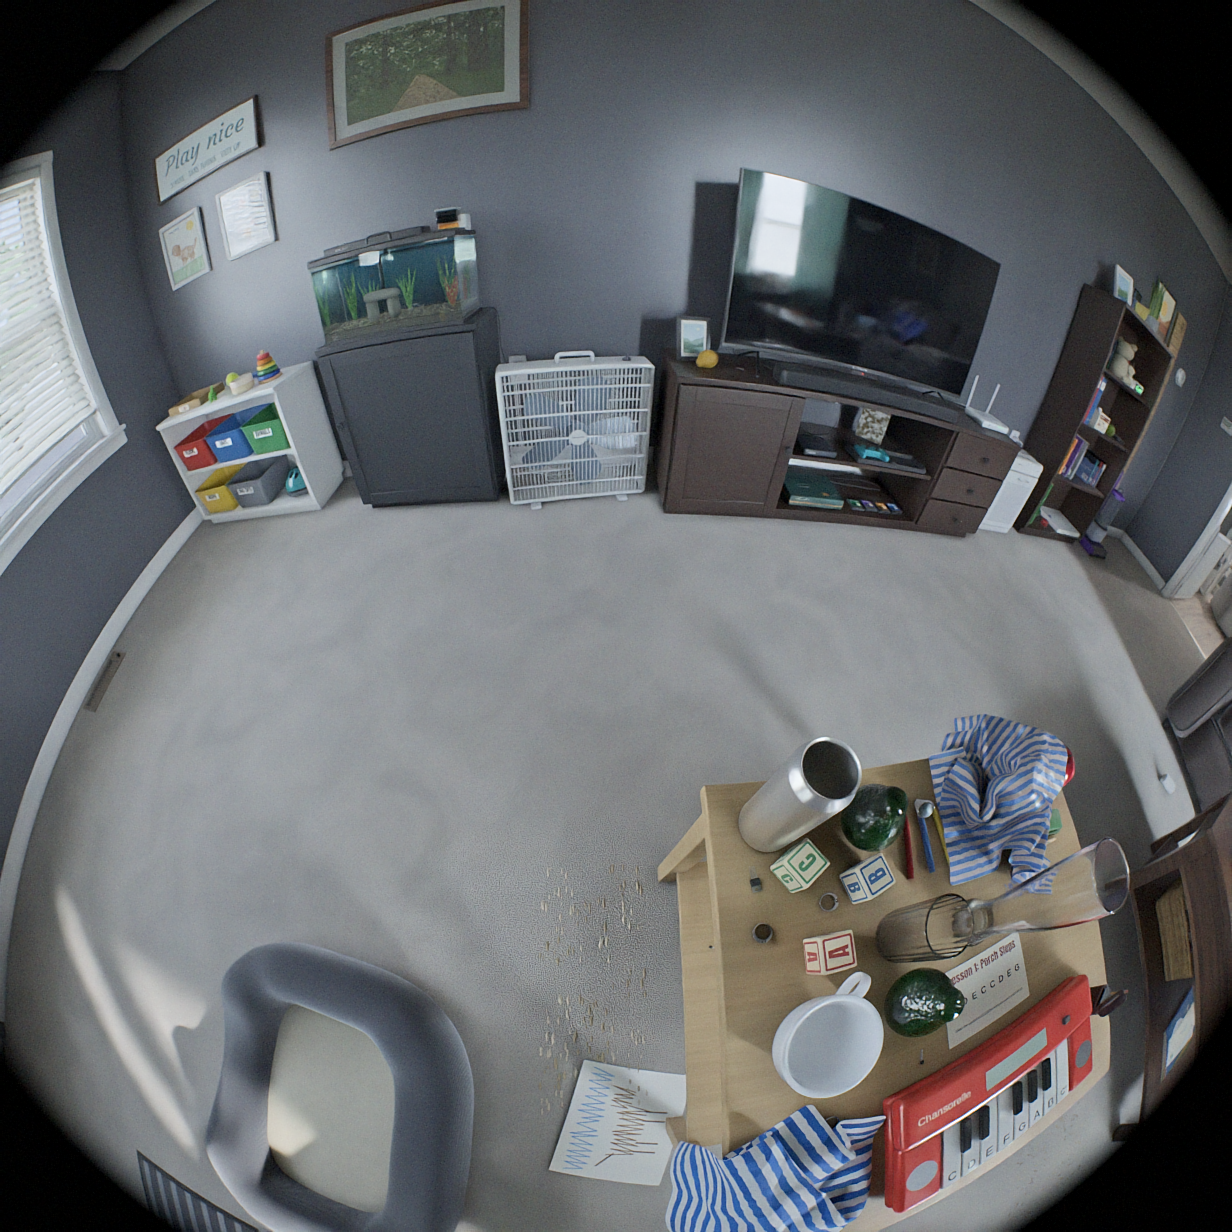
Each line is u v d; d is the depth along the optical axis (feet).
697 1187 0.589
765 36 1.646
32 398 1.844
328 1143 1.025
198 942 1.899
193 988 1.617
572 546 4.979
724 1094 0.791
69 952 1.215
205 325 3.914
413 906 2.469
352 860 2.637
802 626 4.215
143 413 3.925
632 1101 1.606
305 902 2.357
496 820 2.948
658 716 3.555
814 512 5.238
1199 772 1.851
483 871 2.687
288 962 1.643
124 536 3.984
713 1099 1.355
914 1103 0.539
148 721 3.156
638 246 3.994
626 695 3.689
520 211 3.630
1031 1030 0.555
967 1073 0.548
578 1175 1.196
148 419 4.061
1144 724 2.945
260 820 2.725
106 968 1.346
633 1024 1.994
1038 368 4.174
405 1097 1.241
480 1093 1.607
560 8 1.528
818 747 1.146
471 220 3.662
